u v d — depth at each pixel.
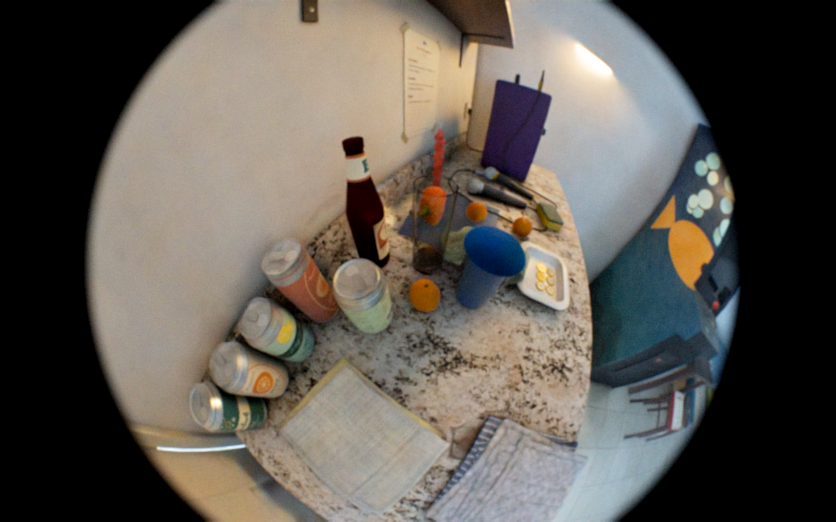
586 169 0.659
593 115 0.435
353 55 0.161
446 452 0.158
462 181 0.569
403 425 0.177
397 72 0.257
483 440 0.159
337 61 0.150
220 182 0.117
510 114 0.438
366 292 0.184
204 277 0.129
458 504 0.093
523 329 0.266
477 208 0.392
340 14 0.086
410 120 0.388
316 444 0.148
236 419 0.103
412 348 0.253
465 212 0.455
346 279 0.194
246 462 0.134
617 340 0.568
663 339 0.251
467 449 0.158
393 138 0.372
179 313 0.096
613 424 0.499
